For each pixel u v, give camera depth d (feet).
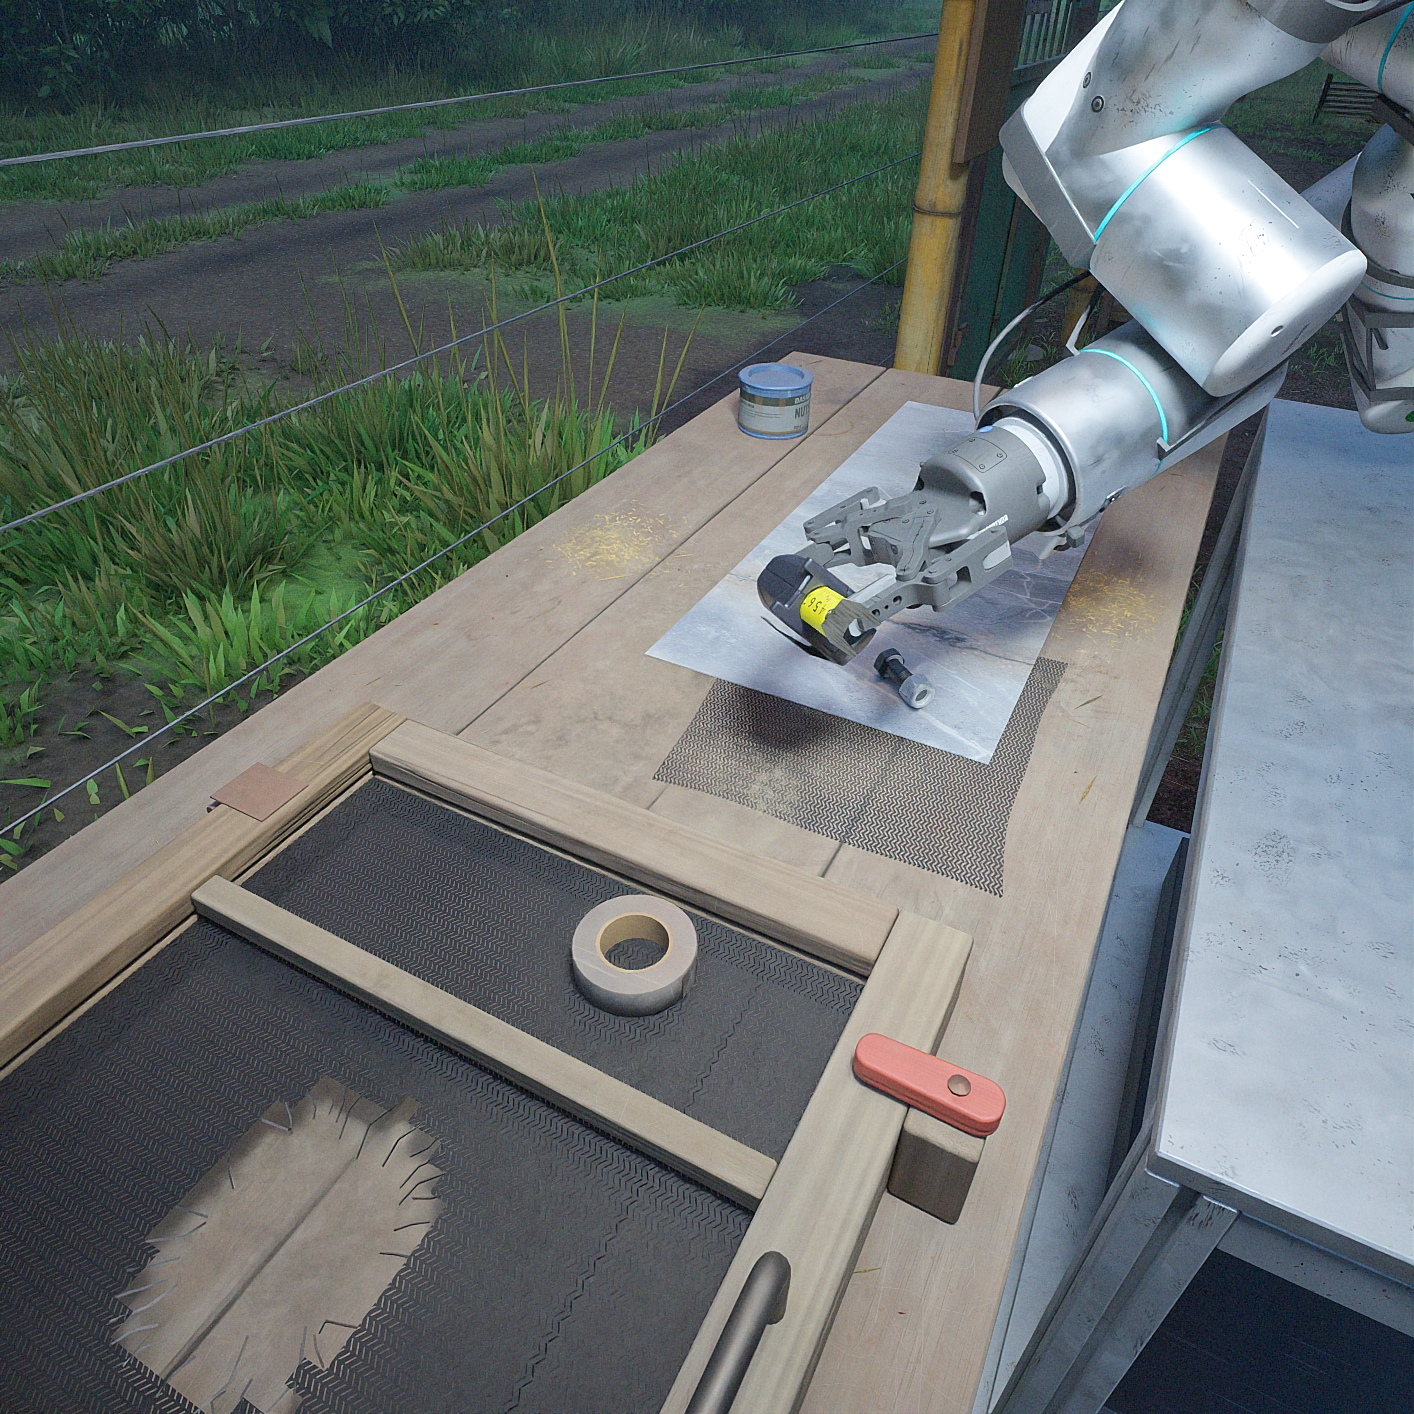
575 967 1.621
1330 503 3.168
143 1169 1.393
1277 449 3.522
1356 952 1.711
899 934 1.658
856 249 17.513
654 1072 1.527
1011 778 2.258
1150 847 5.057
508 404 11.239
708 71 44.730
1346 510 3.129
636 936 1.734
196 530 8.298
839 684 2.530
